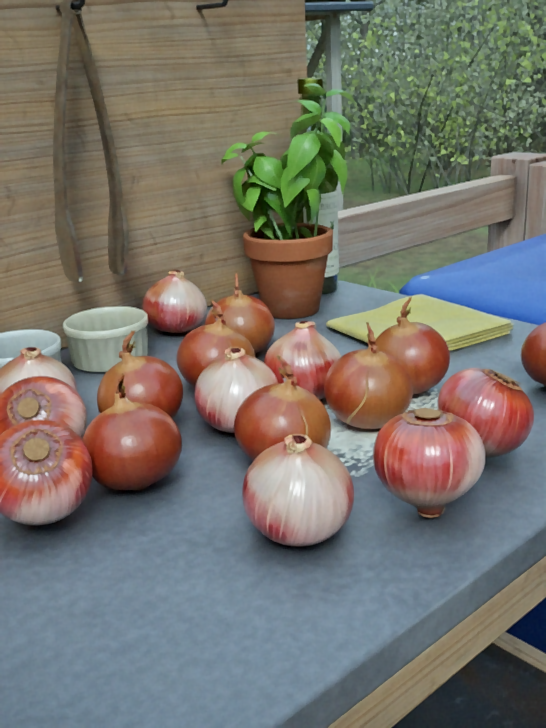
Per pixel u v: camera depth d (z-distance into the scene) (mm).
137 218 952
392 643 451
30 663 443
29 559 536
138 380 673
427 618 470
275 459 519
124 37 886
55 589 504
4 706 414
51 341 837
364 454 653
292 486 505
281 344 729
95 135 891
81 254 913
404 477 523
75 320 891
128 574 515
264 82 1031
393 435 535
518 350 856
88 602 490
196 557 529
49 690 423
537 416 704
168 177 967
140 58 905
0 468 534
